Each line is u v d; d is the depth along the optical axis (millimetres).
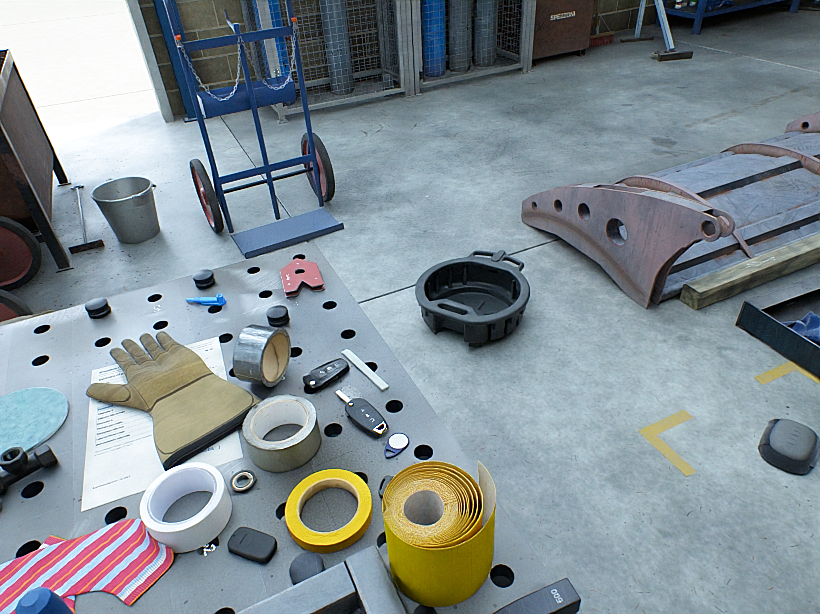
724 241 2603
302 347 1019
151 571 700
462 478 652
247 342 895
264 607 619
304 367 977
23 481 821
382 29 5069
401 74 4745
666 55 5225
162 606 668
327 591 629
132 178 3145
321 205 3275
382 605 614
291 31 2739
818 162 2976
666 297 2429
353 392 922
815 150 3141
